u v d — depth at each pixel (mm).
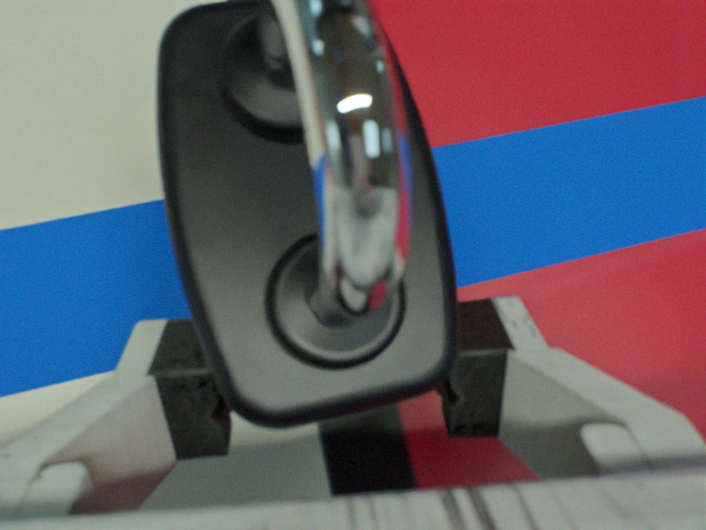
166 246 146
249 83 76
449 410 95
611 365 159
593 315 160
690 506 54
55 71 149
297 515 55
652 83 177
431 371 78
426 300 80
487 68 169
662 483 57
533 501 55
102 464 81
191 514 56
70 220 143
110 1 155
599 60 175
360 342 72
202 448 95
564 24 175
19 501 67
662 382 160
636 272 165
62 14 152
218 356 75
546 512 54
